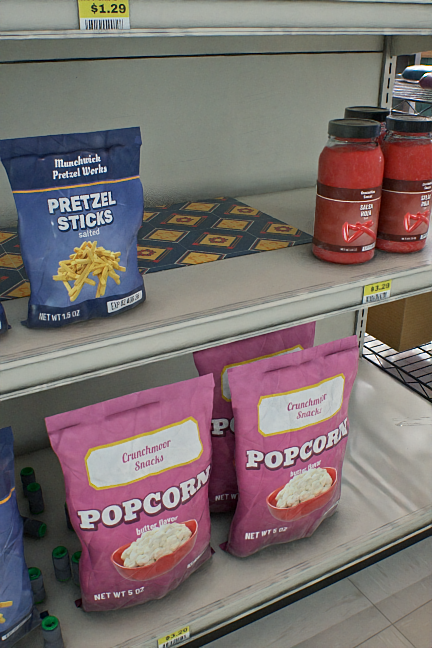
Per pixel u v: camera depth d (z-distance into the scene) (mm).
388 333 1422
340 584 987
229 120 994
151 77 907
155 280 716
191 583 807
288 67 1006
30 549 857
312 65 1026
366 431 1106
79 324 614
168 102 934
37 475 998
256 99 1002
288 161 1079
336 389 801
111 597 745
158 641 749
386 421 1133
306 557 847
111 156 577
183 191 1006
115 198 591
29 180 549
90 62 858
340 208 728
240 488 801
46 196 558
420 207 770
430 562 1026
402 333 1386
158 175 974
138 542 710
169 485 711
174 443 704
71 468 662
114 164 581
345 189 716
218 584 806
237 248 810
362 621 925
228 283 708
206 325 647
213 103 970
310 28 584
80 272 589
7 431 630
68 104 866
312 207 989
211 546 865
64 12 483
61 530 890
